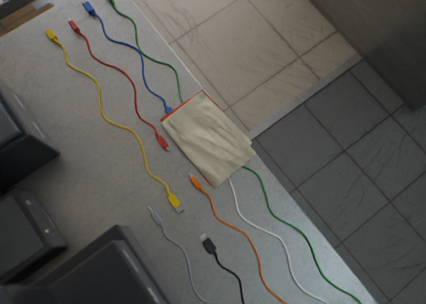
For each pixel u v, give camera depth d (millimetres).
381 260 1525
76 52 744
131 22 767
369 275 1507
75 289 472
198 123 701
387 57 1636
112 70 736
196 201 671
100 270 479
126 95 723
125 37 757
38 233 580
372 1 1515
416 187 1614
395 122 1693
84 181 674
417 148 1663
